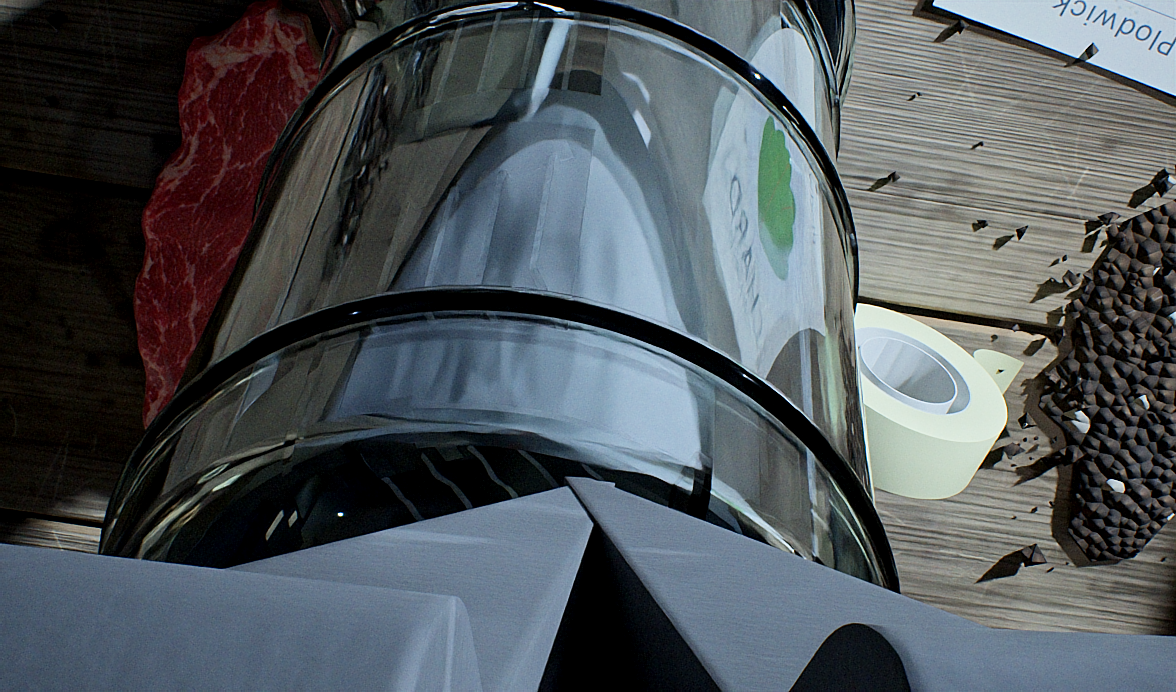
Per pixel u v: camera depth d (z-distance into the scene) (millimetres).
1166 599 540
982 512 527
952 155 468
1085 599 542
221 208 476
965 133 465
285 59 454
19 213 495
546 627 76
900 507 528
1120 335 489
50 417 530
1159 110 458
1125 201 472
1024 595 542
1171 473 512
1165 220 472
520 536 92
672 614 76
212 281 488
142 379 521
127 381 521
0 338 516
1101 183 470
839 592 83
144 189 494
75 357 518
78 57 469
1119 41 448
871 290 490
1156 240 475
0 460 539
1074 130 463
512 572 82
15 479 542
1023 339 497
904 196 475
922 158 469
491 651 67
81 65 470
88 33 465
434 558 84
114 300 507
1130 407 501
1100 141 464
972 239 481
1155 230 474
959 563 537
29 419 530
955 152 468
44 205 493
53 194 491
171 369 504
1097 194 472
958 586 542
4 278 506
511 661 66
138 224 494
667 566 86
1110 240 476
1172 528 524
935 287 489
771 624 75
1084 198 472
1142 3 442
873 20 451
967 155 468
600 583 95
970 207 476
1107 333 489
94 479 540
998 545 533
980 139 466
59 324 513
